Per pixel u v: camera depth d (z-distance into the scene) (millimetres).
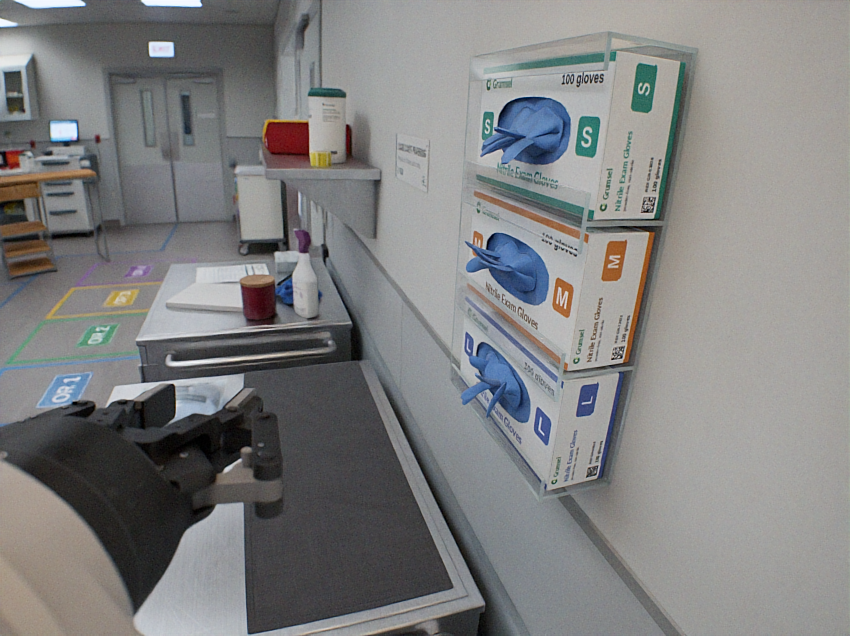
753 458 358
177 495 174
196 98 6845
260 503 201
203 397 1092
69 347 3497
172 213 7290
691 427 415
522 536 729
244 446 246
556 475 501
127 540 140
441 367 1017
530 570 712
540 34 579
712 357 390
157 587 697
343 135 1453
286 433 1074
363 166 1421
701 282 394
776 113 317
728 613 382
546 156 464
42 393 2911
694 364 408
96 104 6379
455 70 829
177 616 657
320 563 766
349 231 1913
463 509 959
